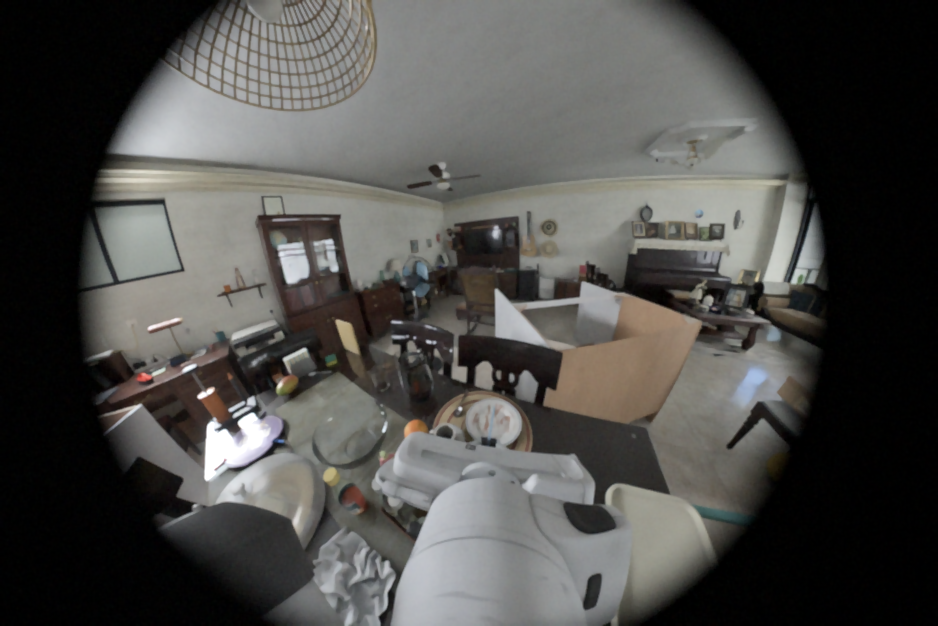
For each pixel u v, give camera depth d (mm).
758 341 1164
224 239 1193
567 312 2946
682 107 743
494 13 448
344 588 157
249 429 460
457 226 4417
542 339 780
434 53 641
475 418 546
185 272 952
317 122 978
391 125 1218
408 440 168
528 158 2017
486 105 1078
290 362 751
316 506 278
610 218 2737
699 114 743
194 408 752
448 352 854
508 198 3578
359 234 2577
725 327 1361
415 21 470
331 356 944
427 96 955
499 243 3910
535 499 75
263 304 1558
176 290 902
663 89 661
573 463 135
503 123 1306
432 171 1821
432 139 1519
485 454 158
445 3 407
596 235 2959
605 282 1572
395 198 2995
